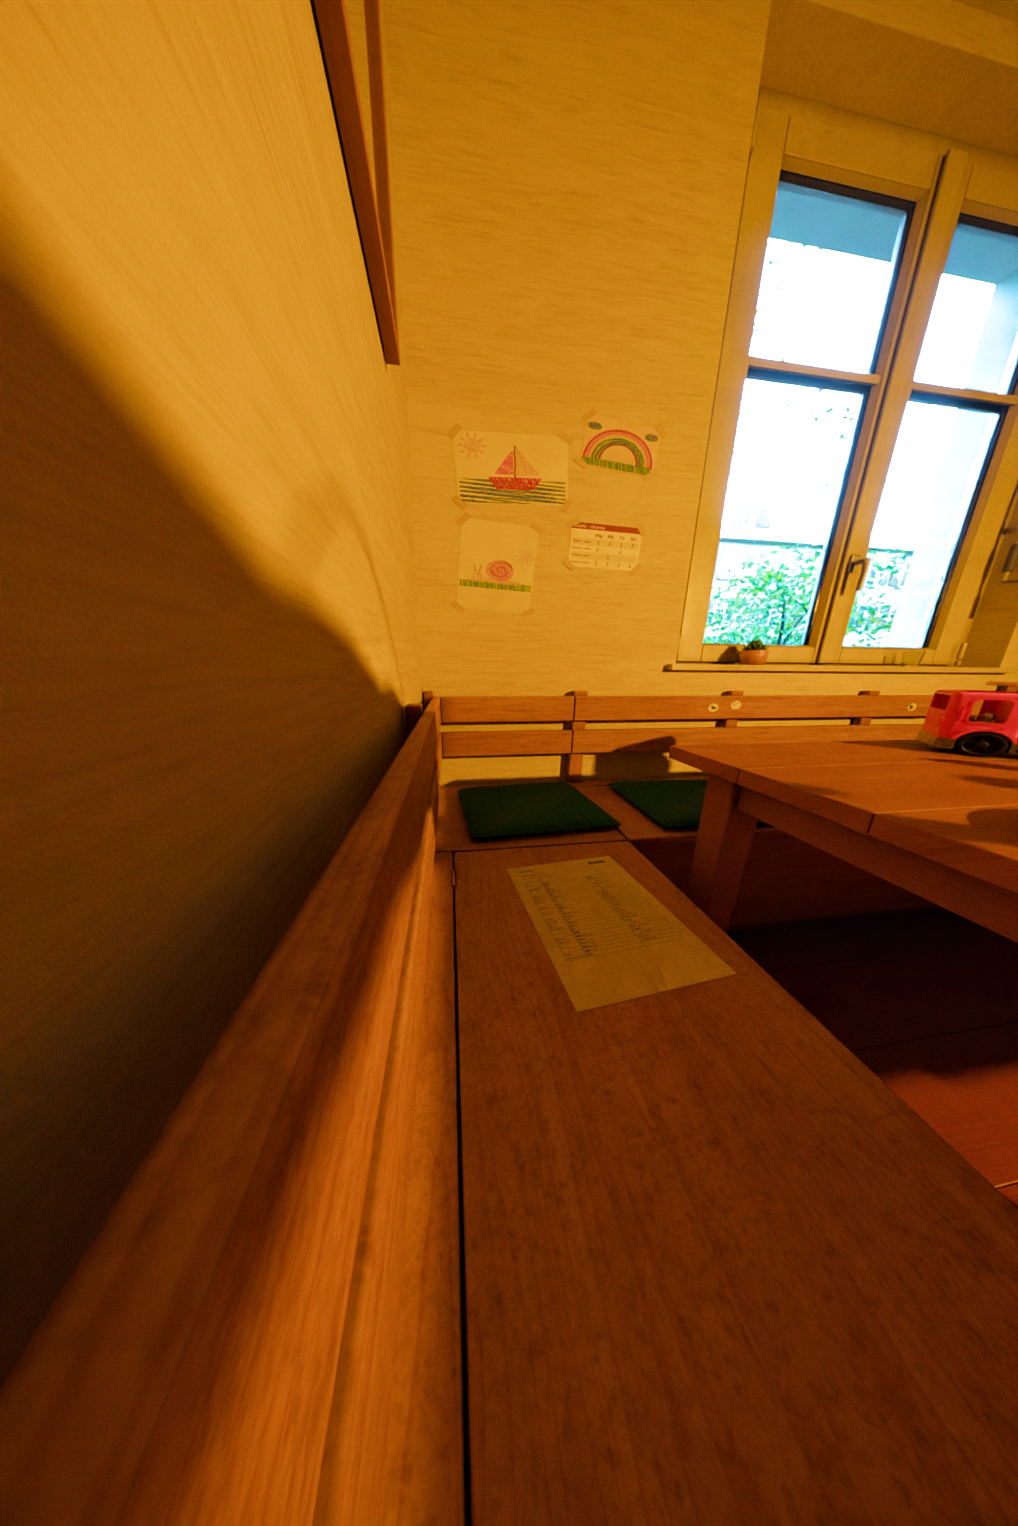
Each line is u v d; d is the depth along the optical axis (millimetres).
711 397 965
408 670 722
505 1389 183
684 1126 290
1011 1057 680
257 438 159
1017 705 588
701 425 980
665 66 774
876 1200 250
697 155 822
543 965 449
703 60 780
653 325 901
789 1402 180
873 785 459
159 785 100
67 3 81
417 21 706
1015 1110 597
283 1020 73
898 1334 199
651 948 477
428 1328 200
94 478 84
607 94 773
